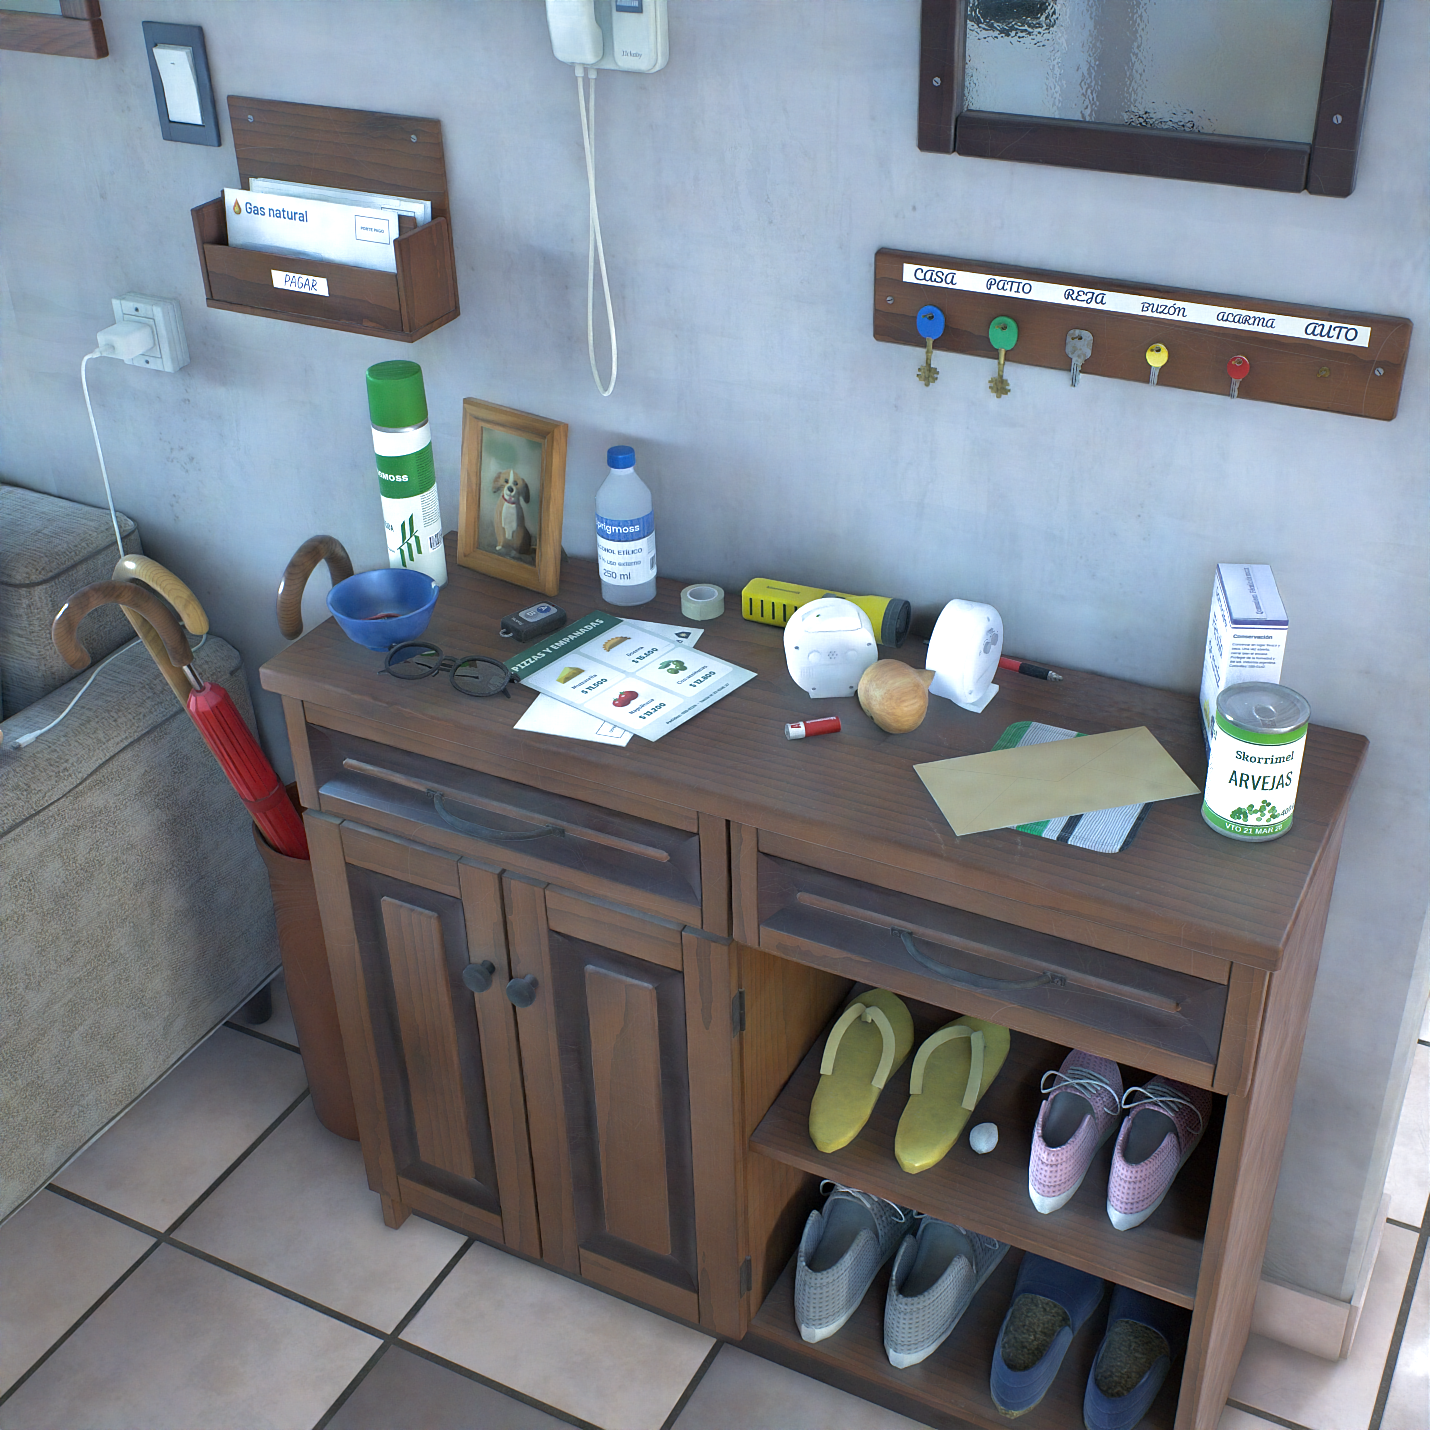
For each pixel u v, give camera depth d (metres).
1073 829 1.531
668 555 1.939
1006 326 1.615
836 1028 1.922
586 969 1.811
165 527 2.290
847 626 1.681
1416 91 1.386
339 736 1.821
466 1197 2.102
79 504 2.288
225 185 1.977
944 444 1.721
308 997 2.238
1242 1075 1.490
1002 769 1.607
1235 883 1.469
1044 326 1.600
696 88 1.663
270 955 2.454
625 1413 2.008
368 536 2.132
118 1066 2.226
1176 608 1.690
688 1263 1.976
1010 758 1.621
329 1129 2.371
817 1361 2.019
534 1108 1.955
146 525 2.305
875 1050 1.936
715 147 1.682
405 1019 1.987
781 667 1.773
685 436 1.854
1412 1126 2.337
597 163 1.749
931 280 1.628
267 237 1.910
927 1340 1.927
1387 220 1.441
